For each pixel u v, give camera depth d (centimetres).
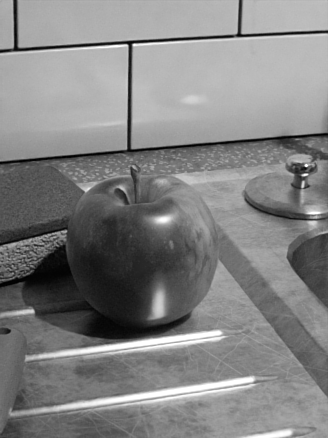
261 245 64.2
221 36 76.5
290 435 48.2
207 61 76.3
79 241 54.2
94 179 73.1
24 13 71.2
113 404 50.3
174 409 50.2
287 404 50.7
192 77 76.5
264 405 50.6
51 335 55.8
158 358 54.1
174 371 53.1
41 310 57.8
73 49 73.2
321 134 81.8
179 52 75.5
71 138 75.7
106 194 55.7
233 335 56.2
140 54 74.7
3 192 62.5
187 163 76.0
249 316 58.0
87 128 75.7
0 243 58.7
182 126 77.8
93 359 53.9
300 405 50.6
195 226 54.0
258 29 76.5
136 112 76.3
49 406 49.6
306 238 65.8
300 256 65.6
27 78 73.1
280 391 51.6
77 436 48.1
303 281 61.0
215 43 76.0
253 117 79.1
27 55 72.4
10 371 49.1
